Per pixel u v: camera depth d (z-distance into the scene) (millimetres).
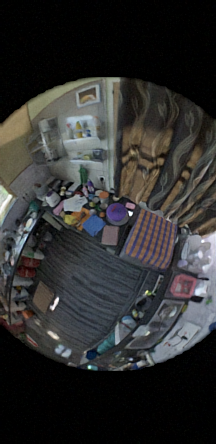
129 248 825
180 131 183
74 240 1793
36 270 1423
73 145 720
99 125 401
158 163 545
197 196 466
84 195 1266
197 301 347
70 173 1244
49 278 1379
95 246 1712
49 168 1304
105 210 1129
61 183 1468
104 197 1062
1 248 690
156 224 907
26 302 881
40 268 1461
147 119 228
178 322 327
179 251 821
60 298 1188
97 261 1599
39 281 1306
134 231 882
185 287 609
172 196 732
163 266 737
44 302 1054
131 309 1081
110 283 1401
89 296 1270
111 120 365
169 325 360
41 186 1206
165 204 873
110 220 1059
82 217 1030
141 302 1136
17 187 832
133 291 1304
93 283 1400
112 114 302
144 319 519
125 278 1437
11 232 885
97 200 1196
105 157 774
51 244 1743
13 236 961
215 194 303
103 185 1202
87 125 446
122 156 579
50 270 1468
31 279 1215
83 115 327
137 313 972
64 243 1760
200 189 402
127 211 1100
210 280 365
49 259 1581
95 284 1391
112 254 1610
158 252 767
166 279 732
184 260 686
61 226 1829
